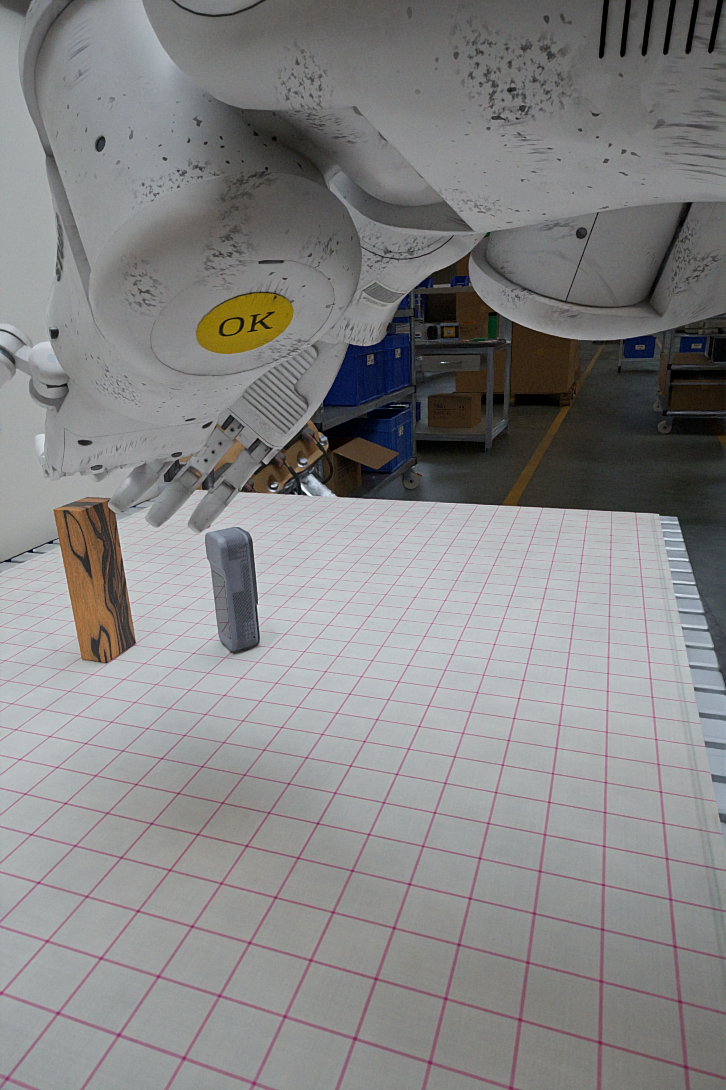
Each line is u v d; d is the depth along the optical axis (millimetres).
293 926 312
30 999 283
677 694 482
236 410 388
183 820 380
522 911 315
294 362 352
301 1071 252
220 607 565
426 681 512
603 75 122
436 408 5166
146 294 172
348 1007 275
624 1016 267
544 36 120
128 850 360
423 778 406
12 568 784
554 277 271
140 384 225
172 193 162
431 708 477
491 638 574
